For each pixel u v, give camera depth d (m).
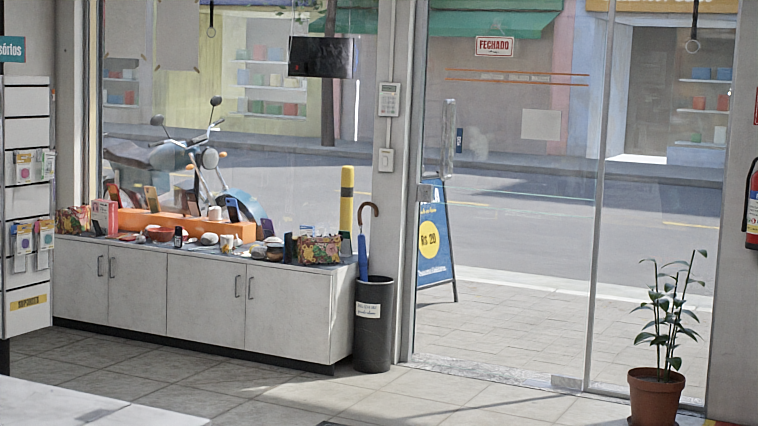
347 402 5.027
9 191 4.002
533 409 5.035
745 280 4.859
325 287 5.333
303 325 5.413
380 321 5.473
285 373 5.449
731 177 4.837
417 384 5.354
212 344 5.735
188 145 7.865
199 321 5.690
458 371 5.598
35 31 6.285
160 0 6.192
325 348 5.371
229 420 4.713
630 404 5.159
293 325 5.438
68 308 6.076
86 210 6.205
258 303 5.516
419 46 5.505
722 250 4.889
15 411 1.931
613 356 6.018
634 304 7.388
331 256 5.513
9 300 4.056
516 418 4.896
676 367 4.681
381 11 5.494
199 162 7.963
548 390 5.331
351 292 5.539
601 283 8.085
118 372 5.352
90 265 5.972
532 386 5.387
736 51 4.849
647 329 6.686
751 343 4.878
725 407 4.959
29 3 6.220
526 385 5.400
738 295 4.880
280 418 4.766
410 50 5.477
